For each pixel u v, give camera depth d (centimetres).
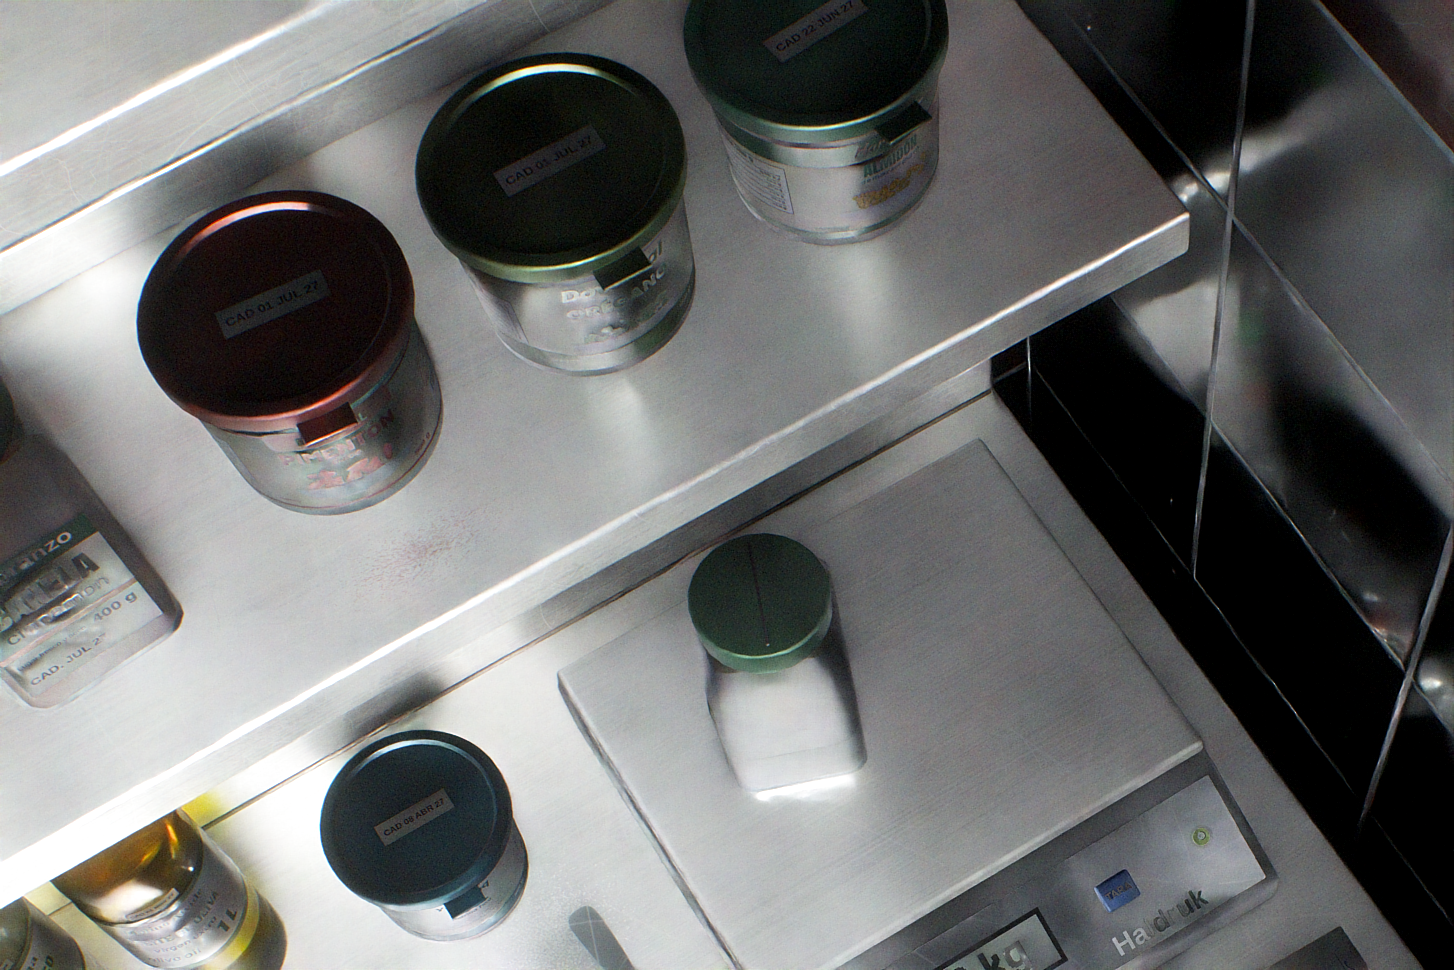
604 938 140.1
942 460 141.8
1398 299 106.4
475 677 146.3
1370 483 120.8
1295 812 143.1
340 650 96.2
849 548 139.8
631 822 143.0
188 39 65.2
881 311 101.7
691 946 140.2
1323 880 141.6
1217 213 119.1
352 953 140.1
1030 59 106.3
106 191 66.7
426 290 102.2
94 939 140.5
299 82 67.5
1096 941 135.4
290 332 90.7
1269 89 106.1
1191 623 161.1
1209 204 119.3
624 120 94.0
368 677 97.0
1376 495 121.0
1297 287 115.4
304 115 102.4
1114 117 124.0
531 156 93.4
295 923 140.8
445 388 100.4
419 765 134.2
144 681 95.7
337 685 96.1
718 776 134.8
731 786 134.6
